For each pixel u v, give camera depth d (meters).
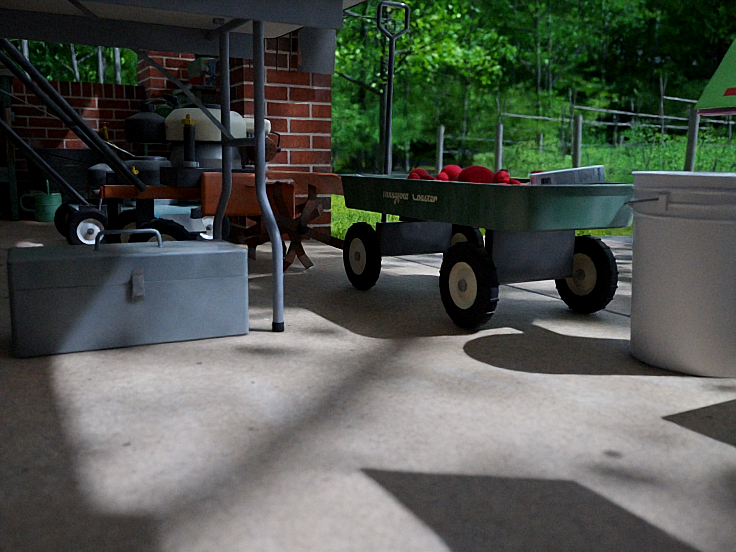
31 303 1.291
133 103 4.801
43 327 1.307
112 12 1.641
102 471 0.839
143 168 2.882
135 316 1.381
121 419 1.006
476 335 1.519
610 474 0.849
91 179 2.935
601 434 0.974
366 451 0.907
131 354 1.338
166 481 0.816
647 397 1.131
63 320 1.321
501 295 1.978
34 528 0.709
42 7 1.596
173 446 0.915
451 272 1.610
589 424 1.011
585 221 1.499
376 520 0.734
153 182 2.901
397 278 2.240
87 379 1.185
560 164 10.328
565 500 0.782
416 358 1.336
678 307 1.247
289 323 1.607
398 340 1.468
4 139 4.390
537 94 31.443
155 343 1.409
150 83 4.630
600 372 1.263
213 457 0.883
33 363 1.272
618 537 0.707
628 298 1.992
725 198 1.174
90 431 0.961
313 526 0.720
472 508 0.762
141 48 1.765
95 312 1.345
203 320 1.445
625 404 1.097
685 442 0.950
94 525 0.716
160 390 1.134
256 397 1.106
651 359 1.307
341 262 2.572
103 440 0.931
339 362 1.303
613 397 1.129
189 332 1.436
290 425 0.992
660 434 0.977
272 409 1.054
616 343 1.467
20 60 1.852
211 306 1.448
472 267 1.531
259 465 0.861
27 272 1.280
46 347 1.315
